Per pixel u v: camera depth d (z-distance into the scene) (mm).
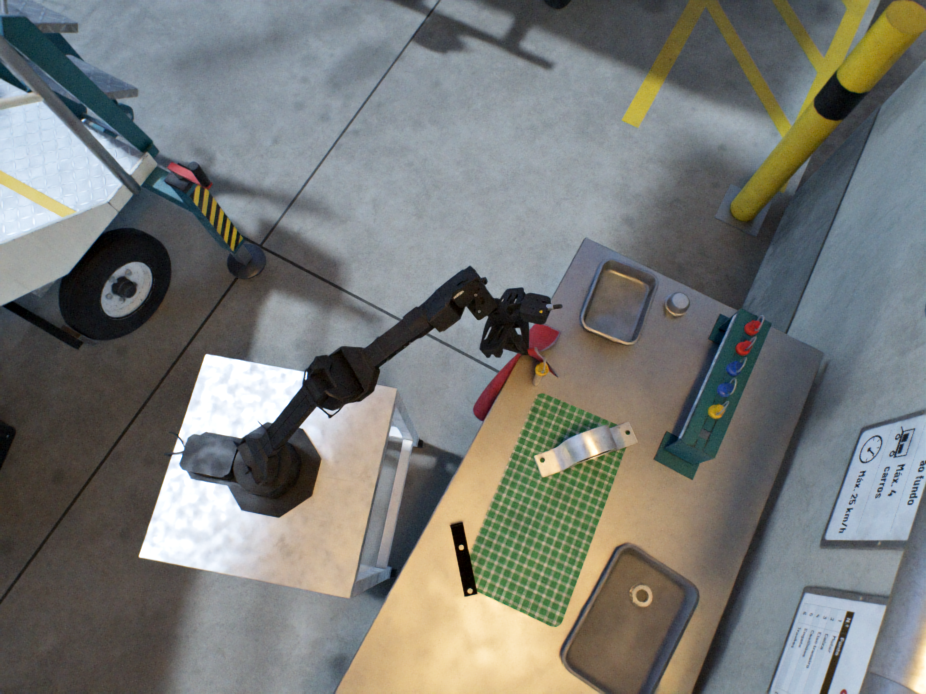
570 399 1303
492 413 1293
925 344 1019
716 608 1180
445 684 1138
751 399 1305
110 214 1835
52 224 1668
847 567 918
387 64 2649
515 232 2406
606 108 2585
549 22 2723
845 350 1297
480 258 2371
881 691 518
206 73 2630
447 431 2167
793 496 1191
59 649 1952
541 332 1332
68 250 1759
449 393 2209
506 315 1076
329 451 1374
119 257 1975
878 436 999
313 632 1970
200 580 2016
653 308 1366
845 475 1035
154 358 2244
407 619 1172
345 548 1312
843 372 1254
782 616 1018
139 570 2024
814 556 1017
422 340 2269
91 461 2131
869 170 1732
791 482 1228
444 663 1149
